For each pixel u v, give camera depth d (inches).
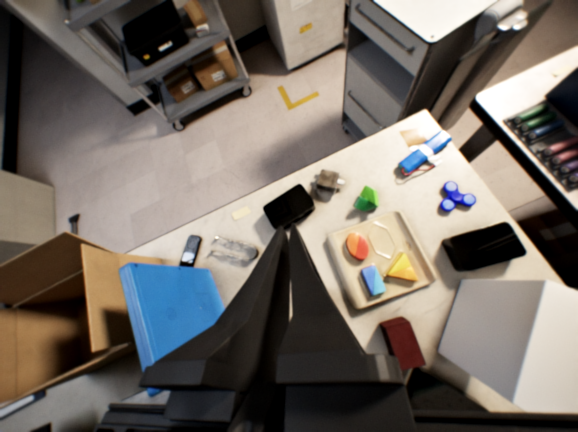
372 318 18.27
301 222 21.68
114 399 20.67
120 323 16.06
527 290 11.43
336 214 21.20
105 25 56.92
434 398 15.06
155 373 2.61
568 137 18.60
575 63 20.55
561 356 9.81
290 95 70.58
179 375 2.47
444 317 17.31
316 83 69.81
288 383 2.01
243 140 69.50
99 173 78.06
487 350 12.26
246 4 68.77
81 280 20.33
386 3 28.25
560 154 18.13
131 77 57.70
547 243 37.73
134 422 3.38
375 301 17.91
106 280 16.33
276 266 4.26
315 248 20.73
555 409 9.41
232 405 2.67
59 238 15.98
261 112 71.06
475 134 25.31
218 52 64.60
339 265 19.28
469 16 25.30
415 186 20.44
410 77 36.77
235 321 3.31
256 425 2.13
